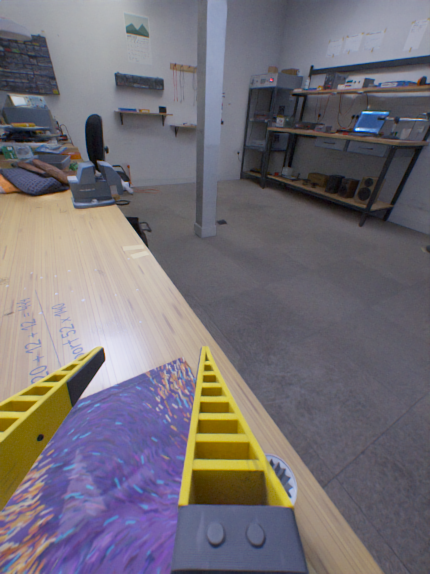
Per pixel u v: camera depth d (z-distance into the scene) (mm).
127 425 213
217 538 56
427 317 1524
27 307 329
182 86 3333
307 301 1594
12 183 712
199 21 1543
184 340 296
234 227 2577
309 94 3355
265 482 72
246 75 3662
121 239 514
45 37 2511
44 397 106
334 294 1674
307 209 3229
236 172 4465
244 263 1960
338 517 171
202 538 56
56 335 292
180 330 309
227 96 3688
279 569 51
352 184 2914
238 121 3977
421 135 2552
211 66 1616
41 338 287
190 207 3043
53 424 110
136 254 464
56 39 2554
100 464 188
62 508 167
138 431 209
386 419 983
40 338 287
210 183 2070
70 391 121
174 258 1967
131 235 533
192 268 1856
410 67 2491
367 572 151
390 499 773
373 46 2709
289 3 3410
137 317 324
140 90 3130
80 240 501
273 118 3736
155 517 165
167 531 160
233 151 4214
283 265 1967
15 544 152
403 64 2503
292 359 1203
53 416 110
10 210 617
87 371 137
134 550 152
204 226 2276
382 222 2959
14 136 1391
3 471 84
